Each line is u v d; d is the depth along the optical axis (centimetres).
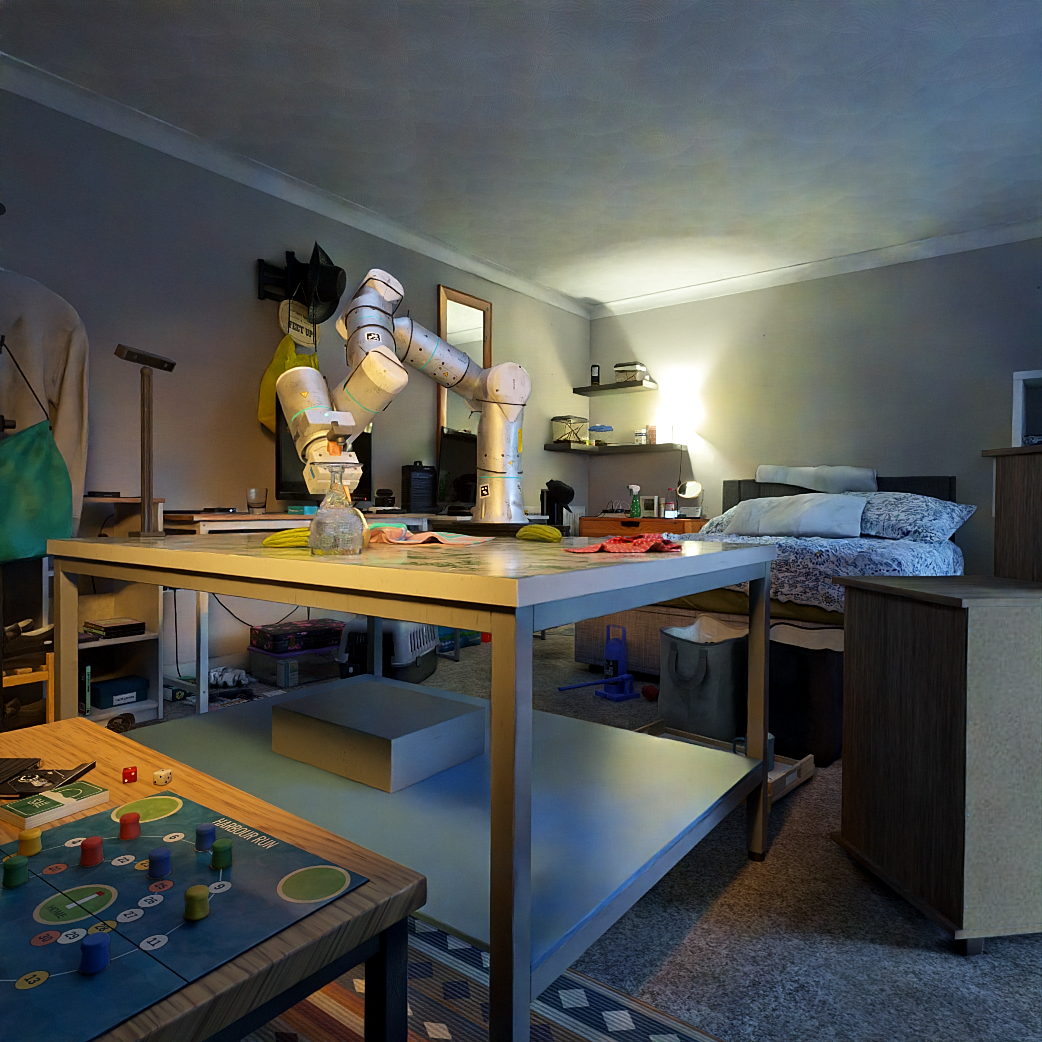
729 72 252.9
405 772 138.6
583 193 351.2
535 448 503.8
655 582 111.4
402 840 117.1
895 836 137.9
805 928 132.3
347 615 375.5
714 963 122.0
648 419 526.6
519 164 321.9
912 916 136.6
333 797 134.0
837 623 261.5
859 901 141.6
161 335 297.0
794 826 174.5
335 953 58.6
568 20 226.4
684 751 160.6
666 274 472.8
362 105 275.4
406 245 403.1
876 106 273.8
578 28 230.2
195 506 309.7
